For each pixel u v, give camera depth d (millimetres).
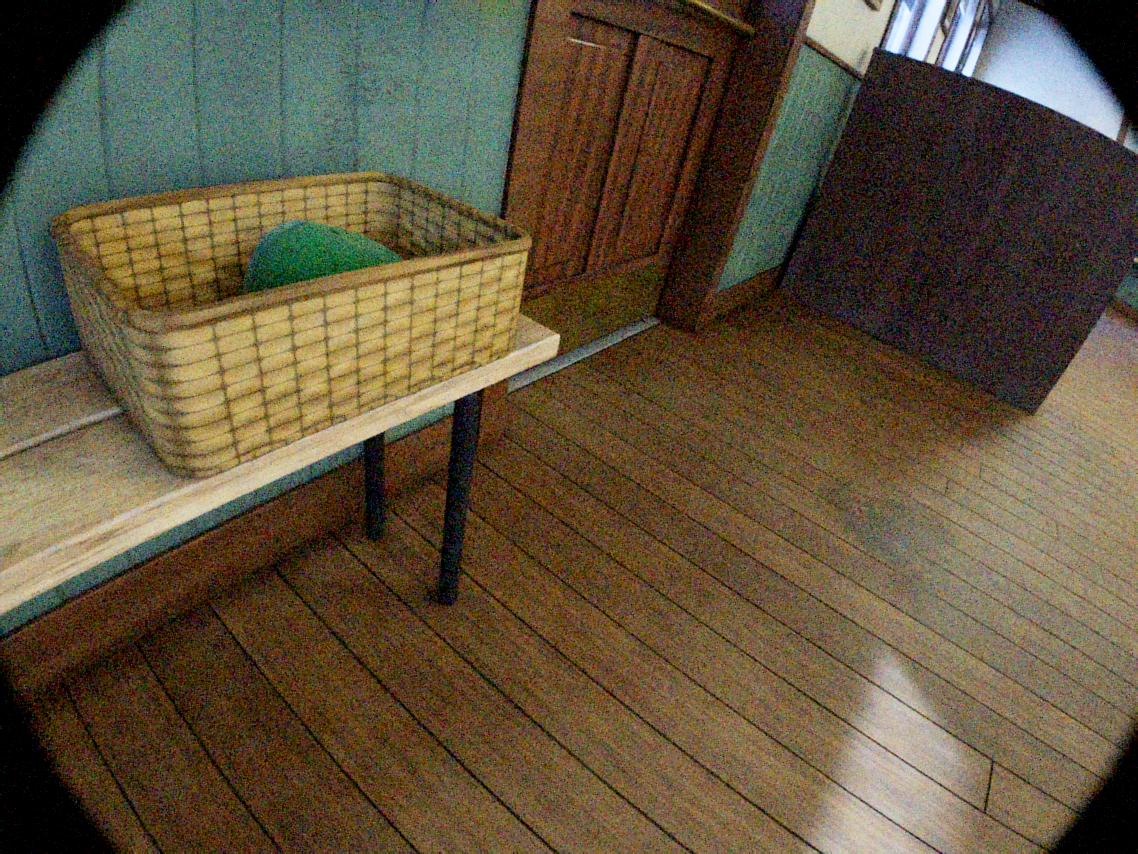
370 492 853
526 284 1277
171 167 470
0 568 274
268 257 447
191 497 370
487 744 693
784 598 1006
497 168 815
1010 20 4828
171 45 412
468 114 722
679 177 1581
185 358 317
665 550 1042
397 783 630
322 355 401
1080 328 1829
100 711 593
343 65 552
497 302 535
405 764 650
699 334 1912
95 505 332
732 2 1313
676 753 734
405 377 485
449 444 1064
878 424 1655
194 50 431
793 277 2425
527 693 762
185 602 724
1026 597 1143
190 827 528
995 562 1224
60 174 392
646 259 1671
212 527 716
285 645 736
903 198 2043
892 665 925
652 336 1812
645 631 887
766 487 1272
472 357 547
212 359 331
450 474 695
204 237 500
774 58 1411
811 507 1247
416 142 680
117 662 649
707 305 1871
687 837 646
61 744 541
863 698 860
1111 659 1027
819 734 794
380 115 620
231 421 365
